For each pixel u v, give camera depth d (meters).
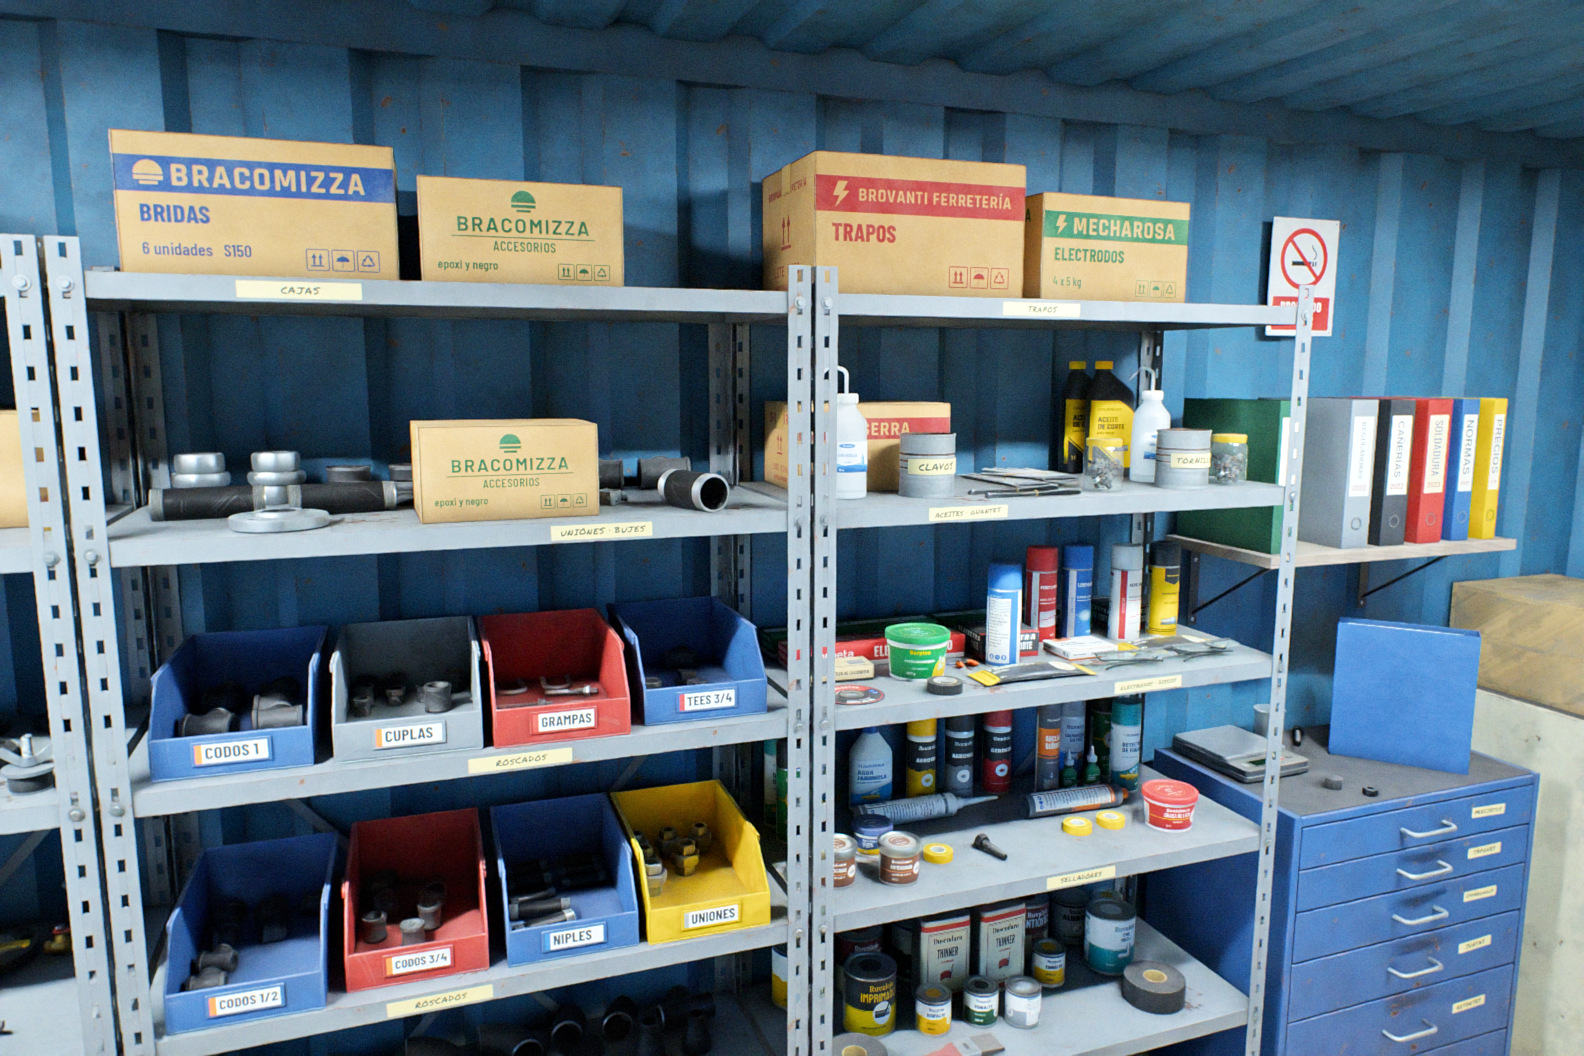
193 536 1.440
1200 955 2.499
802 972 1.839
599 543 2.096
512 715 1.617
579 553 2.096
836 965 2.291
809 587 1.771
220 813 1.900
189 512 1.579
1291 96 2.449
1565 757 2.589
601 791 2.176
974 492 1.941
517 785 2.080
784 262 1.957
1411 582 2.904
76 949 1.439
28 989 1.622
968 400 2.351
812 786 1.805
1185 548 2.478
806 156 1.826
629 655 1.820
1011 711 2.363
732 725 1.733
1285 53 2.065
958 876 1.992
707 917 1.772
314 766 1.544
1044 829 2.197
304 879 1.863
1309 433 2.412
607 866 2.013
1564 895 2.608
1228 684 2.679
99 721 1.411
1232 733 2.599
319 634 1.838
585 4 1.798
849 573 2.308
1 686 1.756
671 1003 2.164
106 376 1.742
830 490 1.732
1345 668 2.544
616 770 2.151
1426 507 2.410
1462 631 2.475
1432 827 2.359
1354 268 2.682
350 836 1.851
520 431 1.594
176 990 1.561
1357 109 2.542
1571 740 2.574
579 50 1.931
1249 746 2.510
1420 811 2.338
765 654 2.156
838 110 2.156
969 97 2.211
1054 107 2.283
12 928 1.763
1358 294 2.698
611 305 1.573
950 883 1.965
